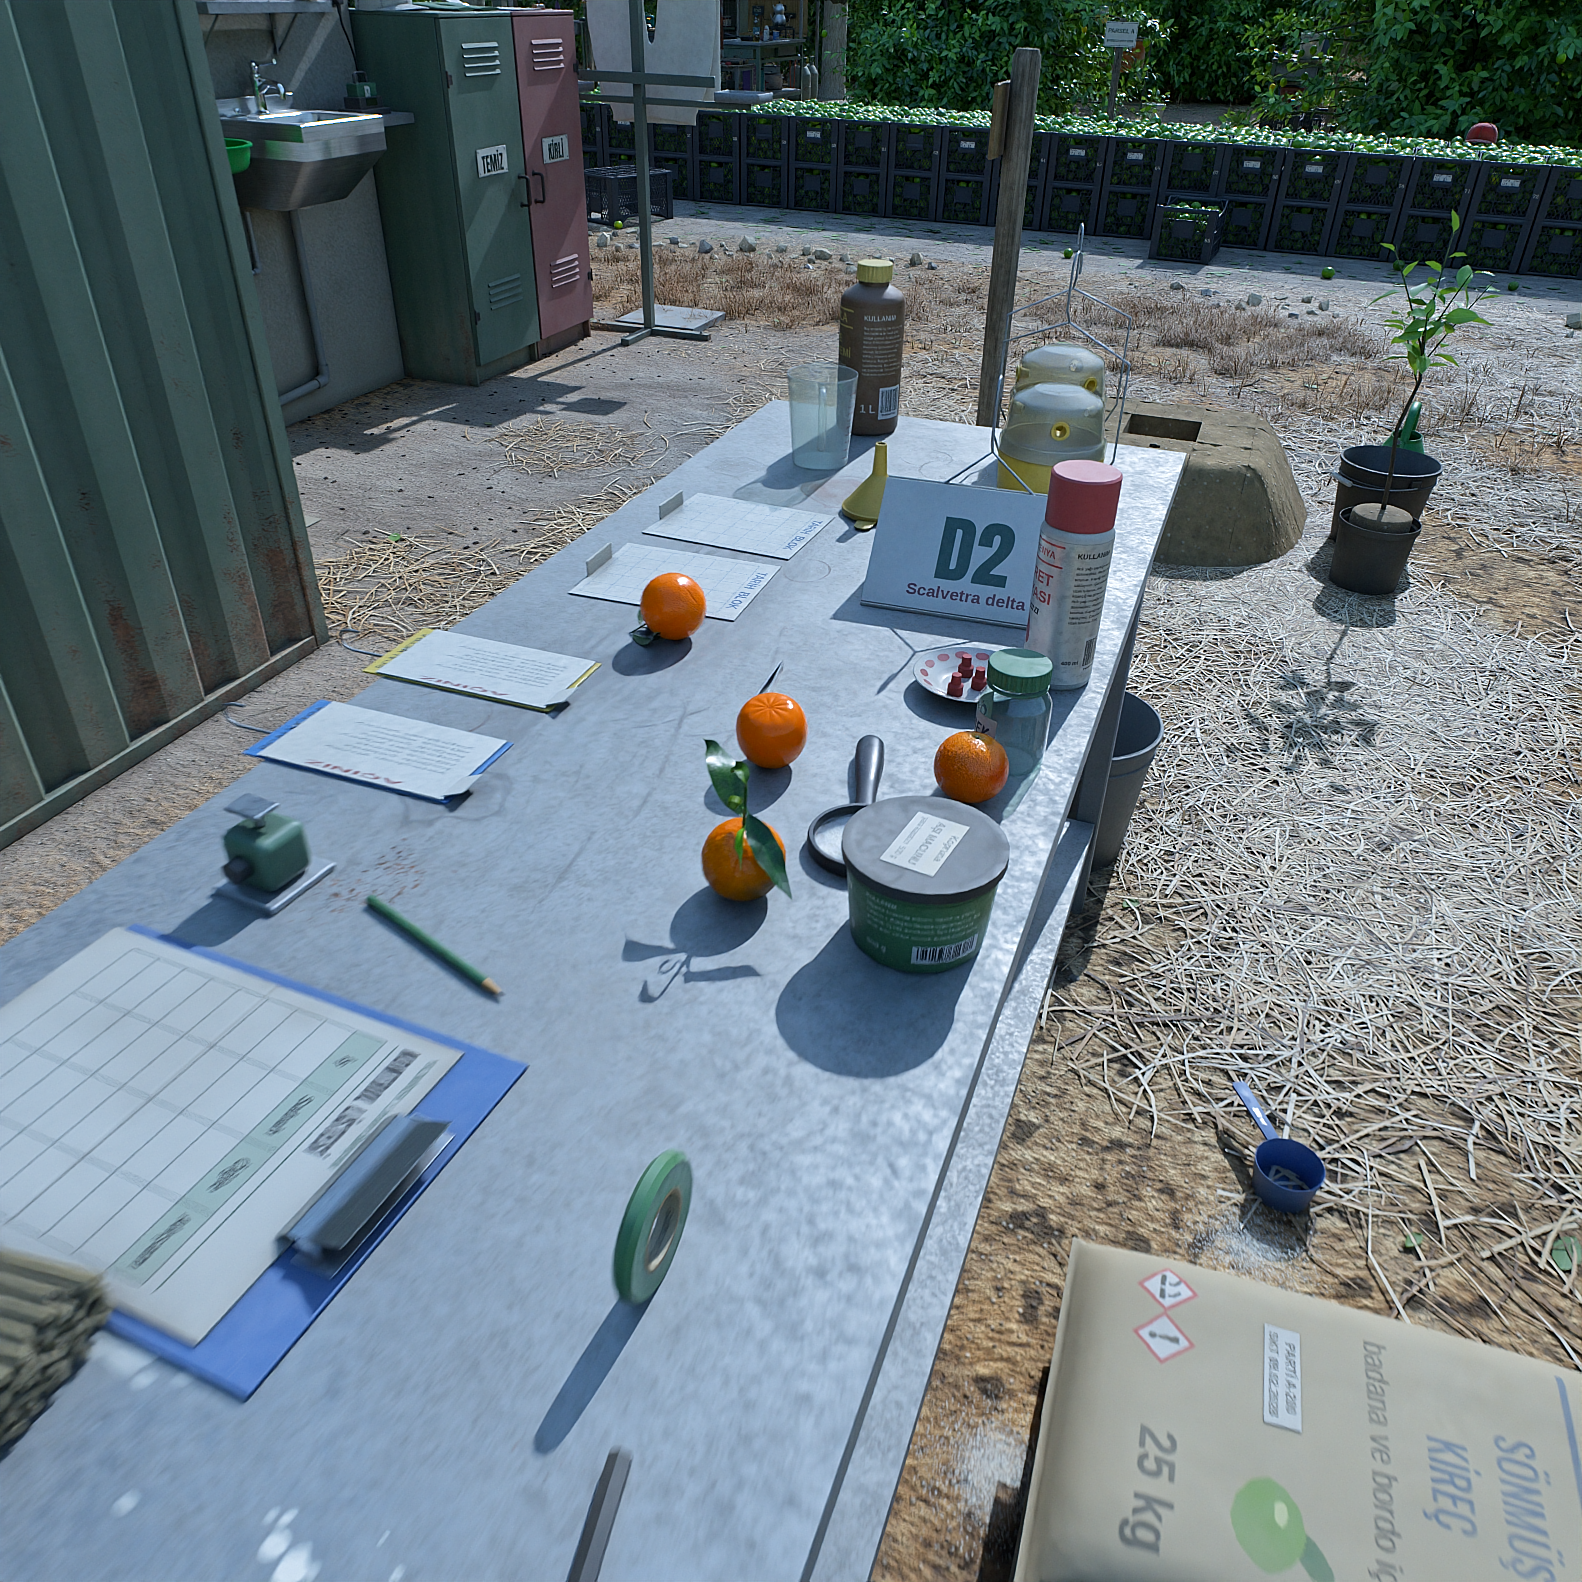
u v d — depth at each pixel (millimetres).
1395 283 7043
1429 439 4546
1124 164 7898
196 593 2605
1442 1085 1856
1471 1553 1070
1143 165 7977
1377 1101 1831
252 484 2687
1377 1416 1169
